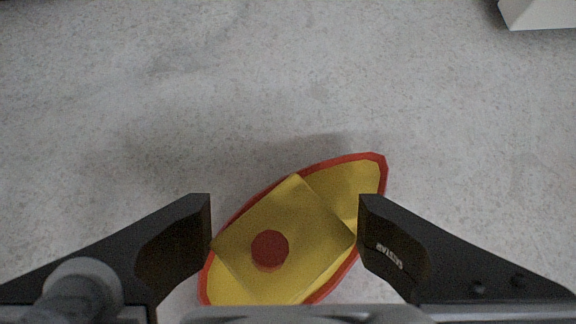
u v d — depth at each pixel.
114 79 0.253
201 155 0.240
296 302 0.185
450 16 0.308
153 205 0.225
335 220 0.168
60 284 0.079
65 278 0.081
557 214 0.252
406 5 0.307
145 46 0.266
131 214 0.222
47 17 0.266
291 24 0.287
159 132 0.243
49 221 0.215
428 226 0.134
